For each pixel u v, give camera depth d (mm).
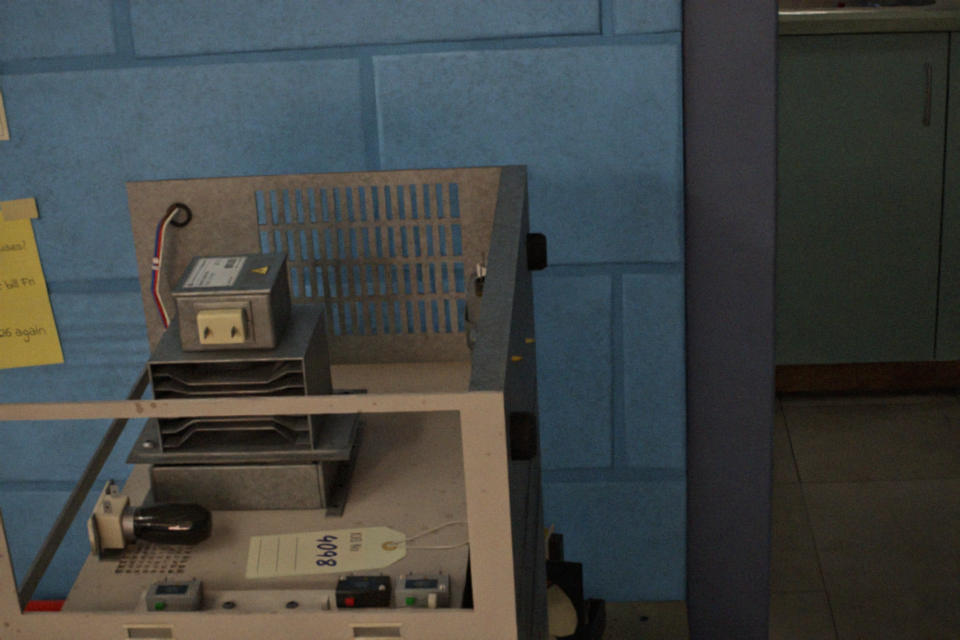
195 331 941
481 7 1283
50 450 1467
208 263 971
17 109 1338
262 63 1313
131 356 1425
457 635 819
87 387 1439
